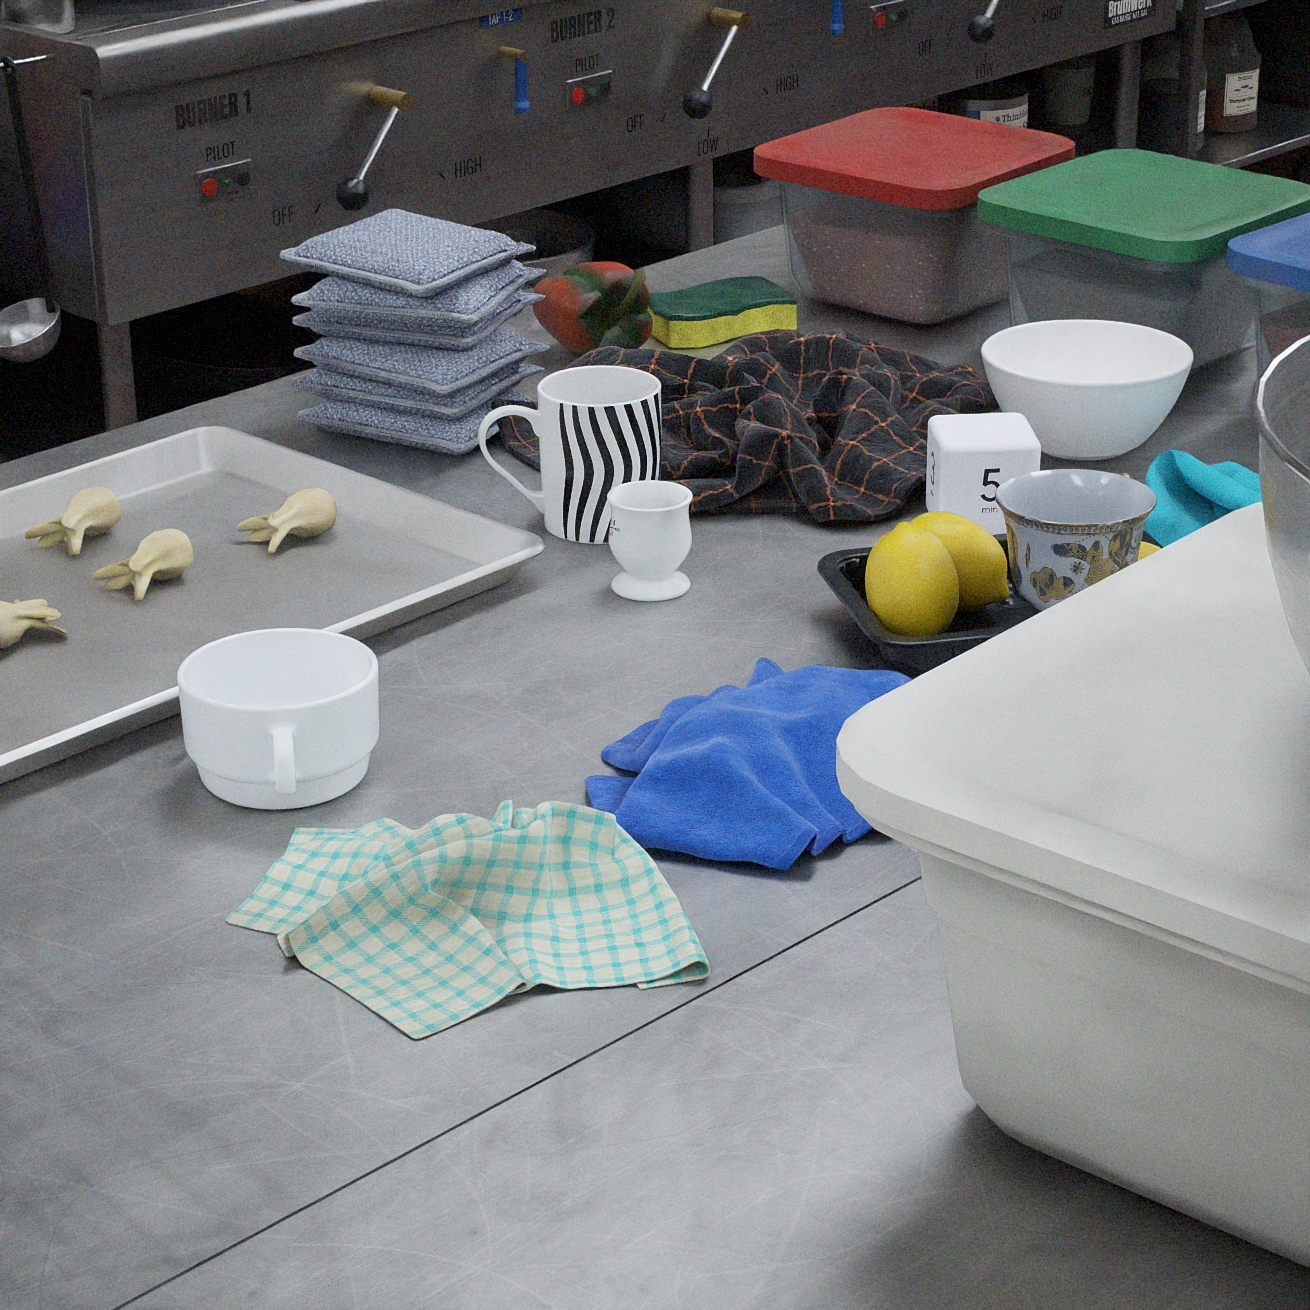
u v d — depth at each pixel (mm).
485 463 2070
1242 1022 1163
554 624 1818
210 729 1578
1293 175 5995
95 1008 1415
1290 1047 1152
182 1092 1348
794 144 2361
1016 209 2188
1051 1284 1212
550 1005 1414
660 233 5012
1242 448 2082
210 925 1486
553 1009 1410
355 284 2063
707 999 1417
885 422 2028
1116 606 1370
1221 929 1117
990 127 2396
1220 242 2131
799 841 1524
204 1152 1305
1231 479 1929
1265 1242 1215
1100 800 1204
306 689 1667
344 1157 1300
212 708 1571
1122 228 2133
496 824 1487
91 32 3929
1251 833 1177
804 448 1968
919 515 1974
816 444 2046
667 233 5001
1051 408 2019
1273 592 1393
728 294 2326
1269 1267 1221
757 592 1860
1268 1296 1203
